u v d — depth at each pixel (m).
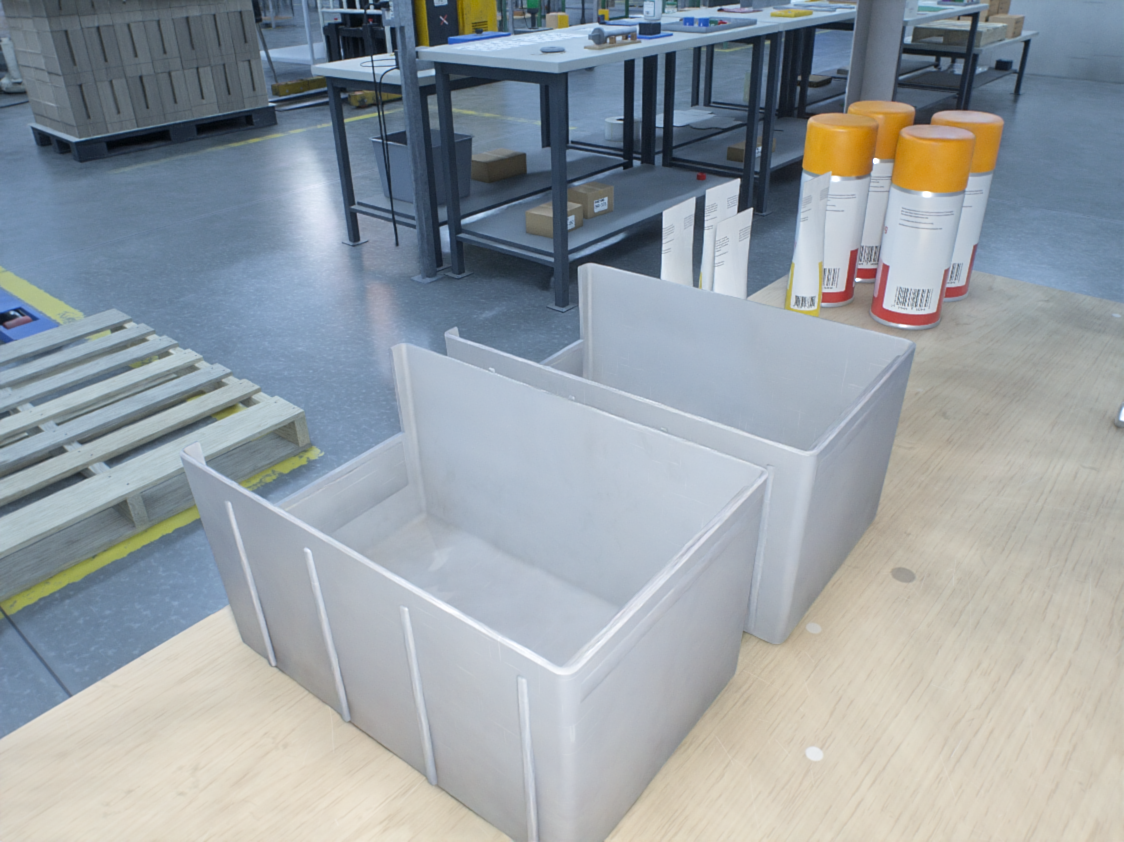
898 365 0.461
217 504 0.396
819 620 0.468
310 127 6.510
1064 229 3.985
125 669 0.448
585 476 0.448
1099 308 0.829
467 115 6.729
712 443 0.417
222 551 0.419
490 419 0.477
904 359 0.468
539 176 4.234
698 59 5.660
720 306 0.555
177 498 2.212
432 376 0.495
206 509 0.408
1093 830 0.352
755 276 3.526
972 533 0.530
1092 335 0.775
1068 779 0.375
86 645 1.775
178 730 0.413
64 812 0.373
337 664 0.387
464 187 3.909
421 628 0.322
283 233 4.202
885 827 0.358
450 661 0.319
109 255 4.000
